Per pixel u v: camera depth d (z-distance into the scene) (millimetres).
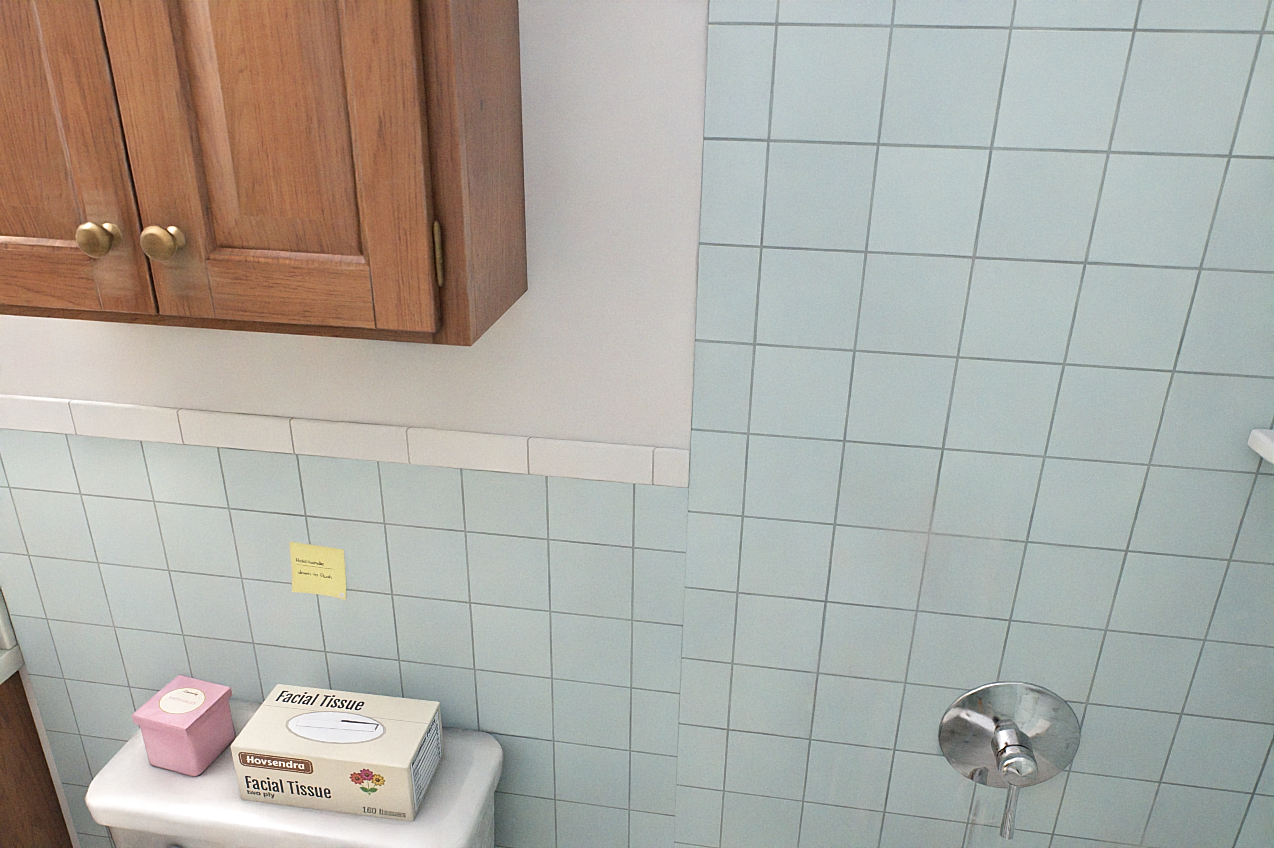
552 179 994
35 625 1368
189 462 1208
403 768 1112
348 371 1124
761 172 952
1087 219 920
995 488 1046
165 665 1358
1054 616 1098
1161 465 1006
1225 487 1004
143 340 1153
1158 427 990
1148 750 1149
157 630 1333
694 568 1150
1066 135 894
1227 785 1151
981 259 951
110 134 816
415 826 1140
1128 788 1176
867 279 977
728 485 1098
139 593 1311
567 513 1148
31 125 830
